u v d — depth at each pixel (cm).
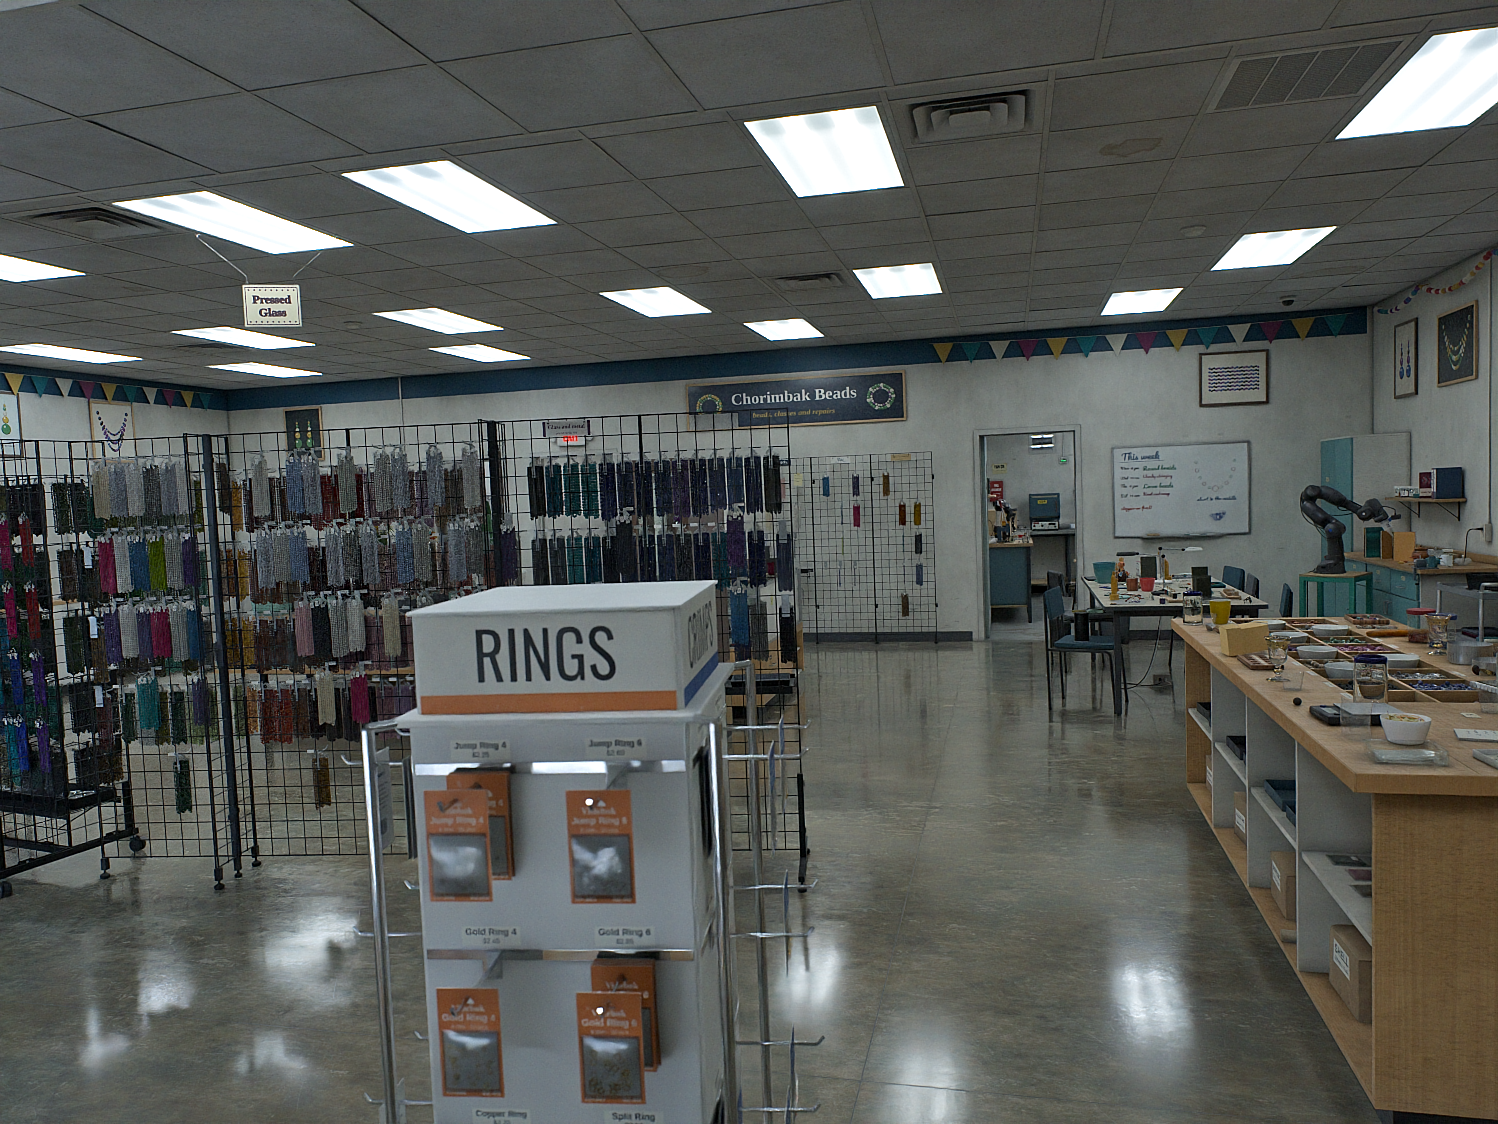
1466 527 782.1
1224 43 312.8
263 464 448.3
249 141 363.2
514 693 111.7
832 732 697.7
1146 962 348.9
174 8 265.7
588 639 110.5
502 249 620.8
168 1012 341.7
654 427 1141.0
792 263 689.8
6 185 399.5
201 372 1099.8
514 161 461.2
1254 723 373.6
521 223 567.0
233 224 546.1
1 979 371.5
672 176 491.6
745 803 546.0
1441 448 823.8
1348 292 893.1
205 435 452.9
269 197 499.8
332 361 1060.6
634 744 110.1
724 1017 107.4
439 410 1199.9
